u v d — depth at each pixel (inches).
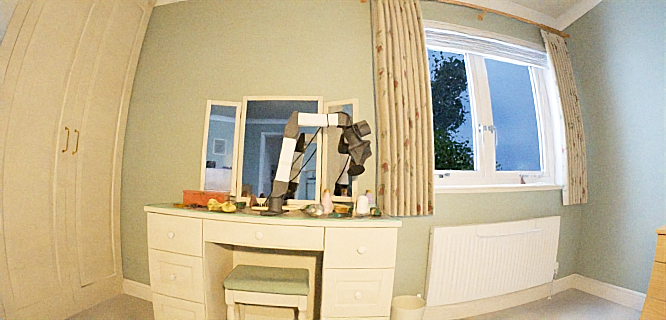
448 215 58.46
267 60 64.91
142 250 60.78
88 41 45.30
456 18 64.28
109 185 57.65
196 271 41.68
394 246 40.78
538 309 47.37
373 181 60.32
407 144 55.47
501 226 53.97
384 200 55.75
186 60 66.22
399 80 57.45
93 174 51.62
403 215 53.87
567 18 55.23
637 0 23.88
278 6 66.78
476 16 64.18
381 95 58.38
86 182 49.08
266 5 67.01
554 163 63.98
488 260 53.18
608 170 45.43
